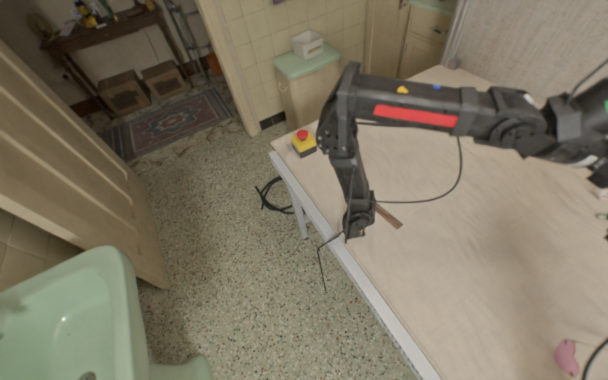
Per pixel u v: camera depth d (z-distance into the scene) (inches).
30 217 33.61
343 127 14.72
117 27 89.33
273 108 86.46
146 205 72.95
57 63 98.45
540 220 25.66
